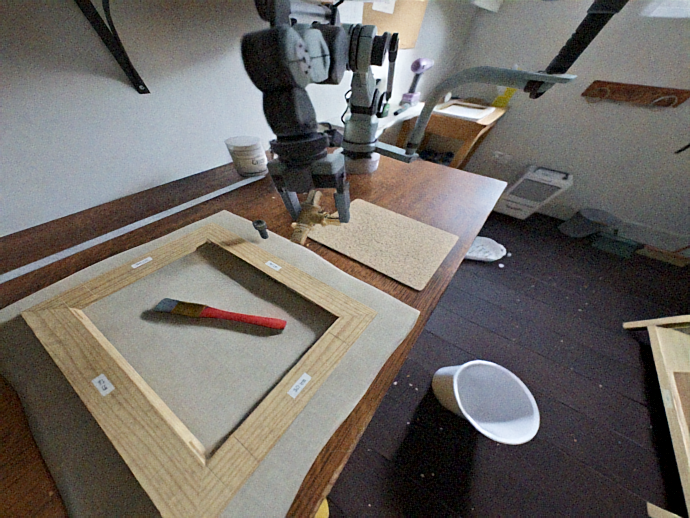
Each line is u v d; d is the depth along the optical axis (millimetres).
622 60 1145
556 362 1034
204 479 189
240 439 208
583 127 1407
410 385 937
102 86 394
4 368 252
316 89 759
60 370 254
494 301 1258
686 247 1455
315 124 184
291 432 225
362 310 310
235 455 200
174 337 287
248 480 200
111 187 497
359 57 317
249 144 518
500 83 349
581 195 1693
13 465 200
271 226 455
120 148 467
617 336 1141
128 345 277
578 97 1321
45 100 358
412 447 796
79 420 224
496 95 1510
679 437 763
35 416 224
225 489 185
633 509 715
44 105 361
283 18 193
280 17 189
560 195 1768
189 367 263
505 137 1666
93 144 432
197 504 179
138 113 453
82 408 231
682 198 1415
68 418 225
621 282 1406
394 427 834
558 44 1213
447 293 1282
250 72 150
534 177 1549
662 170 1368
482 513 693
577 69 1244
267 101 167
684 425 781
